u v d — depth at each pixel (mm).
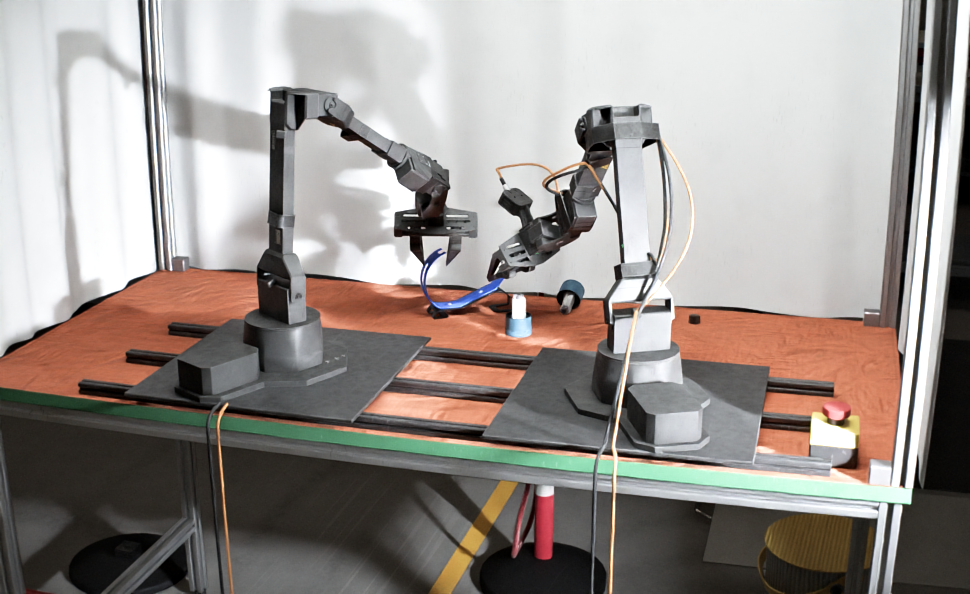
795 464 1707
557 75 2383
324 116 2007
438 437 1842
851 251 2329
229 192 2637
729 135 2334
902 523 3164
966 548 3043
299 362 1999
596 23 2341
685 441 1736
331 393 1936
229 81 2566
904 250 5061
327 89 2519
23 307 2228
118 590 2509
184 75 2580
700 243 2399
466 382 2053
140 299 2479
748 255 2390
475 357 2122
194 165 2625
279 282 2017
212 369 1893
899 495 1667
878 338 2246
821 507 1712
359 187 2547
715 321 2345
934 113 1523
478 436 1825
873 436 1830
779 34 2254
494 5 2377
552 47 2374
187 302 2461
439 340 2249
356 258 2595
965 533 3104
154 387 1955
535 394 1933
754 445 1744
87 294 2461
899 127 2197
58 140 2312
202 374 1891
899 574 2961
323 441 1880
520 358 2102
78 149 2382
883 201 2286
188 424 1937
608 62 2358
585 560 2973
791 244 2346
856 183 2292
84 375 2075
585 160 1999
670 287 2429
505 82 2413
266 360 1990
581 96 2381
